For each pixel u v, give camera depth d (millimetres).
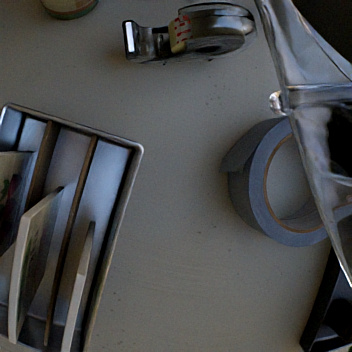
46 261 238
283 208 290
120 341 265
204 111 265
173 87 257
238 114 272
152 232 263
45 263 234
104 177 247
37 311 242
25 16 223
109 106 247
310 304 309
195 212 270
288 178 288
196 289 277
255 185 232
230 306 286
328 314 309
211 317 283
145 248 263
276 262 293
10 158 172
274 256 292
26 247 136
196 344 282
